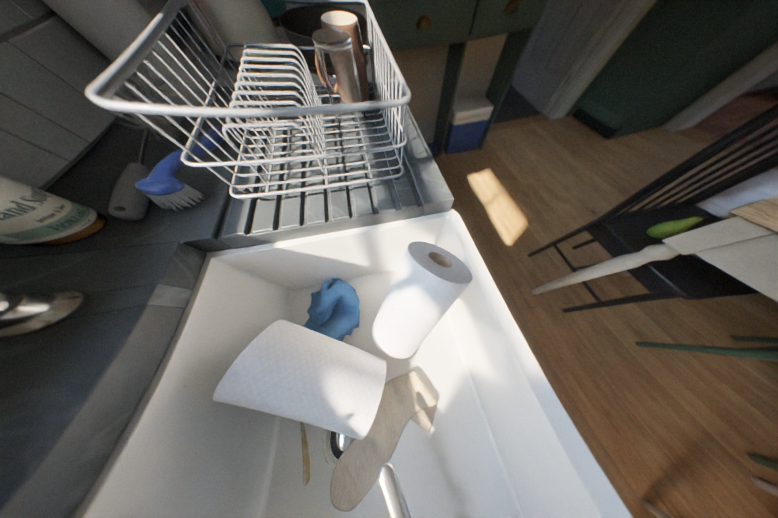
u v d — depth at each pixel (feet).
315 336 1.013
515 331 0.779
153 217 0.929
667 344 3.087
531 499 0.891
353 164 1.042
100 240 0.863
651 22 5.372
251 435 1.006
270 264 1.126
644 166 5.606
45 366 0.651
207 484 0.820
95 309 0.726
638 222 2.787
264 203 0.986
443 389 1.241
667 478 2.703
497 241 4.438
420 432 1.142
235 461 0.922
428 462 1.087
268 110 0.629
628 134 6.325
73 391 0.617
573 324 3.517
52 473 0.570
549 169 5.708
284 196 1.013
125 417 0.660
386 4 3.382
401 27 3.598
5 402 0.617
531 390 0.687
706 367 3.274
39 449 0.568
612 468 2.695
